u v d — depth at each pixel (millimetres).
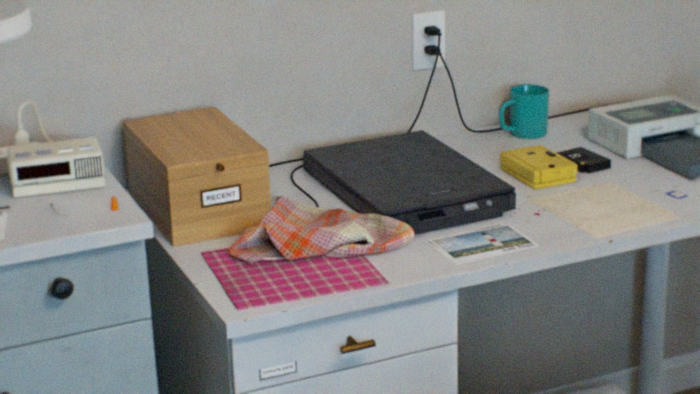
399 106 2745
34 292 2089
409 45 2710
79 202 2199
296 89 2640
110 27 2451
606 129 2677
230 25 2543
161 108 2540
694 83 3031
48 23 2403
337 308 2096
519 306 3033
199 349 2237
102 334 2159
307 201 2476
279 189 2536
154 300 2473
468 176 2451
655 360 3121
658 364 3128
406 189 2399
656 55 2964
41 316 2107
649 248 3032
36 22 2394
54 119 2464
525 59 2831
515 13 2785
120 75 2488
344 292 2116
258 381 2102
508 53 2809
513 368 3084
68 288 2075
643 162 2617
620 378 3217
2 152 2335
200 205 2294
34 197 2225
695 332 3276
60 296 2075
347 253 2219
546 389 3143
